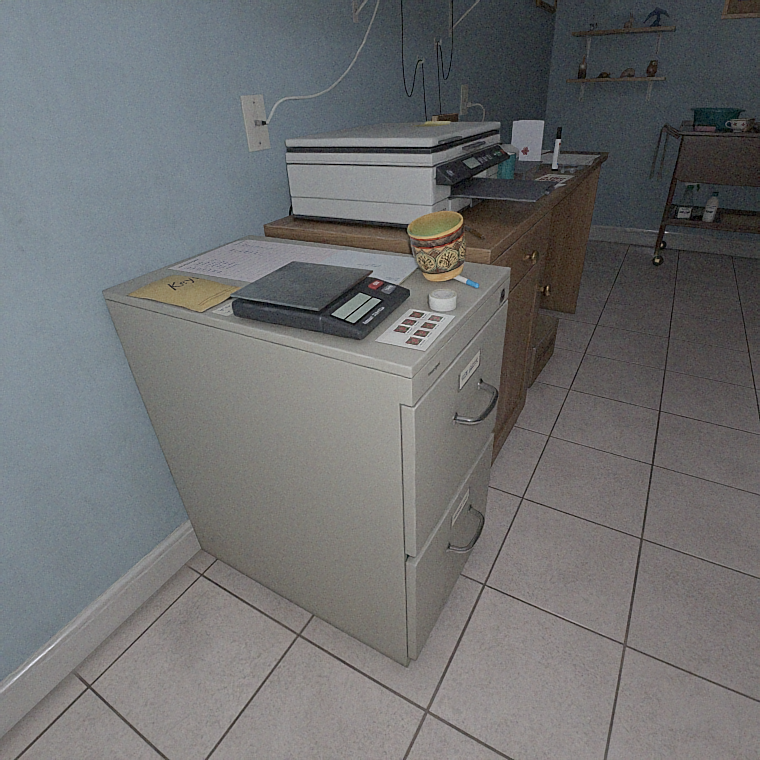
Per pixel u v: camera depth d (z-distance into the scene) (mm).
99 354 871
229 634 1015
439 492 756
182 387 842
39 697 900
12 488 788
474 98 2061
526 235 1045
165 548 1109
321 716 869
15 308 730
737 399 1646
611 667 914
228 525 1040
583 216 2068
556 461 1429
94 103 754
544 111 3085
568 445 1489
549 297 2329
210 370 766
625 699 863
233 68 968
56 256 764
